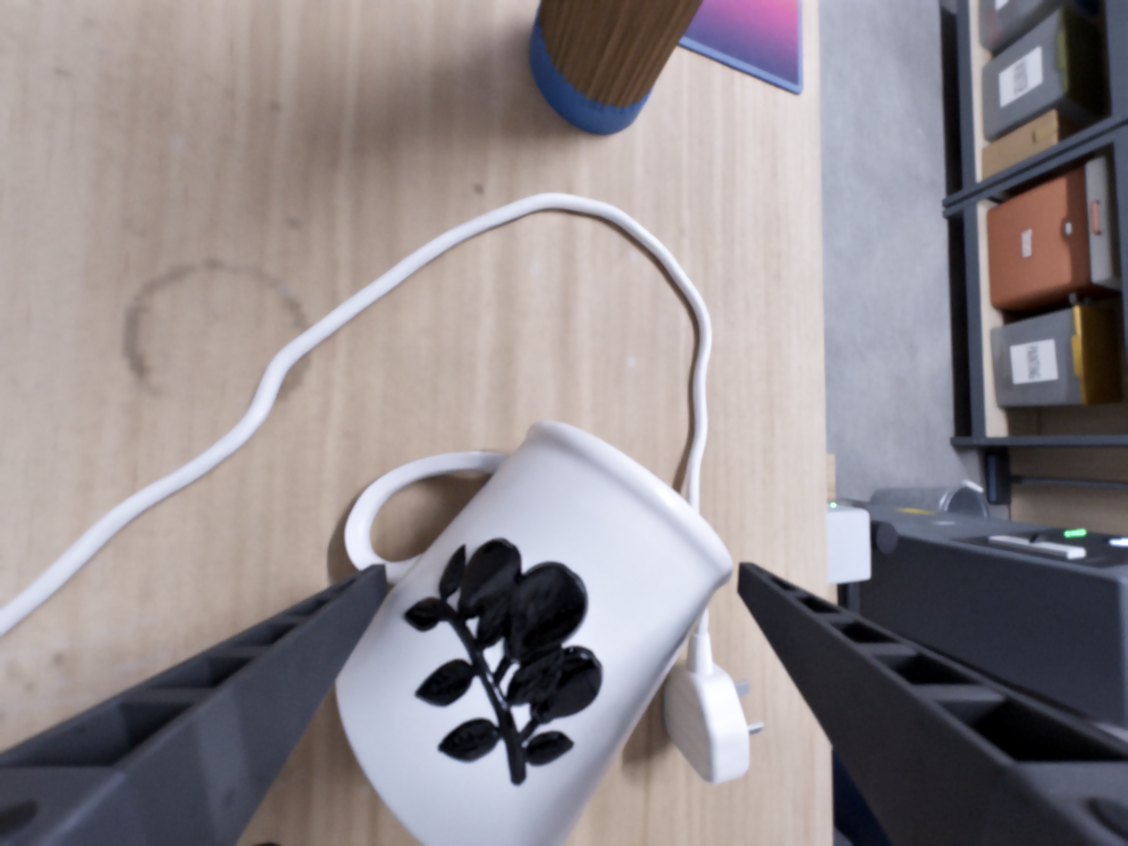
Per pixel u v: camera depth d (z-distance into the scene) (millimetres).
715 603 197
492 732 77
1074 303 1485
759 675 205
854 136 1594
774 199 223
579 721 83
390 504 150
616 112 176
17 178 120
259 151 141
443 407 158
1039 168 1480
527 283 172
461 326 162
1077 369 1409
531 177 175
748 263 214
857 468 1515
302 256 144
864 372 1552
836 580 600
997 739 55
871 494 1534
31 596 113
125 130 129
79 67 126
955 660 762
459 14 167
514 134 173
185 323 132
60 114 124
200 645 129
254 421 132
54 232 122
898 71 1709
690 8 139
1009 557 663
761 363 214
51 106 123
